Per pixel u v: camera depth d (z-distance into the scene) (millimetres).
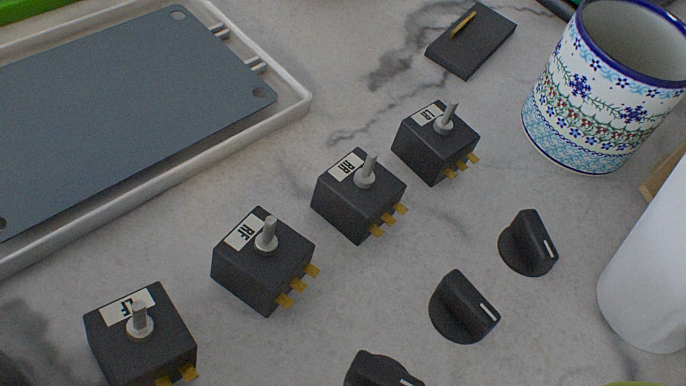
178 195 387
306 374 338
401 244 401
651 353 394
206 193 392
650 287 357
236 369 332
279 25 500
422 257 399
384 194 383
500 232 425
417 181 435
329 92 468
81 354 319
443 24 548
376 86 483
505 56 540
